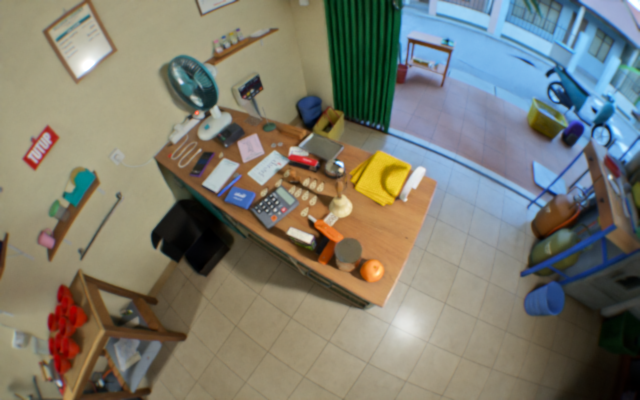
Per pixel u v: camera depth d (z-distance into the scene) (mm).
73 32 374
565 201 1029
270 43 1494
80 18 363
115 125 829
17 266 405
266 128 1053
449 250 1475
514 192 1634
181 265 1643
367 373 1125
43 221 564
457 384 968
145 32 707
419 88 2582
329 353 1224
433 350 1134
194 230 1592
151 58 826
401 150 2020
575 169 1647
